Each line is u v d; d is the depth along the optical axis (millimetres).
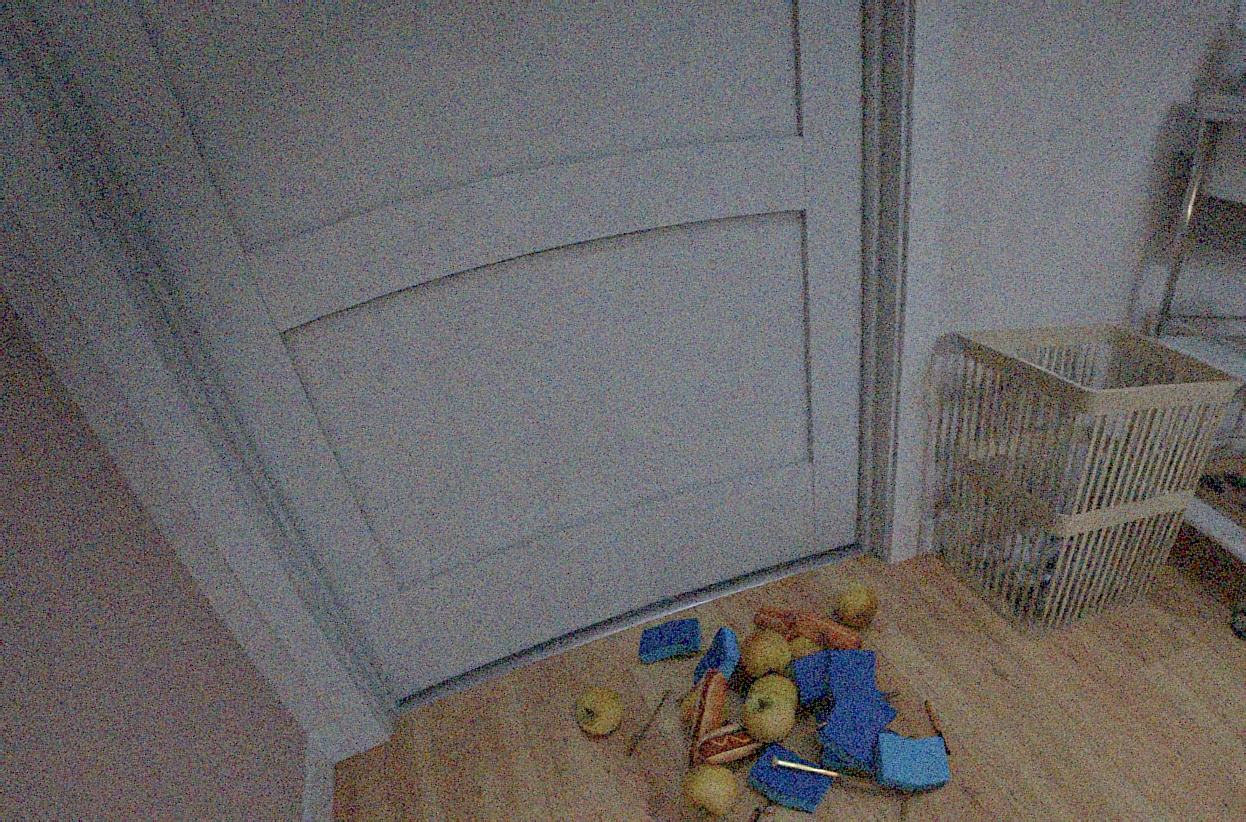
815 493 1134
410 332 688
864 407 1021
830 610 1141
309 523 796
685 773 941
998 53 579
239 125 436
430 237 605
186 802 577
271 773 795
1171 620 1091
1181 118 695
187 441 579
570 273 717
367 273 604
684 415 942
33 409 424
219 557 702
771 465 1071
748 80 596
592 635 1143
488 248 643
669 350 853
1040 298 894
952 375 961
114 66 343
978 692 1000
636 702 1035
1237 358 899
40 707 393
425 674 1072
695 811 878
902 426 993
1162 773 885
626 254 724
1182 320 1009
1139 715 955
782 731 885
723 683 866
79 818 412
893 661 1052
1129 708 964
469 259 644
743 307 841
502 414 826
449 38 459
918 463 1062
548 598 1075
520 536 982
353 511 816
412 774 983
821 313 877
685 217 703
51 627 422
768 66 588
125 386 503
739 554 1172
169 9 337
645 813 904
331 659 880
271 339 605
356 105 472
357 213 557
